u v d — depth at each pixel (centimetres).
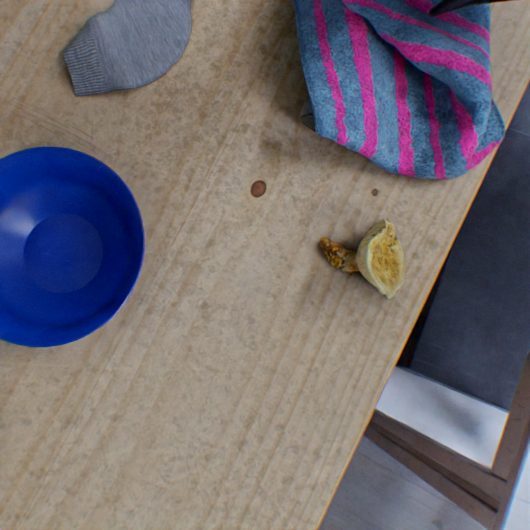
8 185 48.1
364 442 133.1
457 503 57.9
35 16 54.1
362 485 131.6
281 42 53.3
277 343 49.0
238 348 49.0
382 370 48.5
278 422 47.9
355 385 48.3
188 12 53.7
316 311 49.3
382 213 50.6
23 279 49.5
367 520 130.4
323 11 50.0
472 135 47.4
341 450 47.5
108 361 49.0
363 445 133.0
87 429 48.1
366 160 51.4
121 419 48.2
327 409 48.0
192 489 47.2
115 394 48.5
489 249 114.7
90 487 47.4
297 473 47.3
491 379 110.7
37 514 47.1
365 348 48.8
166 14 53.6
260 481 47.2
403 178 51.0
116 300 45.8
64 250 50.1
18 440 48.1
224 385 48.5
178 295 49.8
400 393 120.3
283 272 49.9
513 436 53.3
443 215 50.5
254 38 53.4
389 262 48.8
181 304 49.6
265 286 49.7
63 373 48.9
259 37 53.4
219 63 53.0
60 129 52.3
